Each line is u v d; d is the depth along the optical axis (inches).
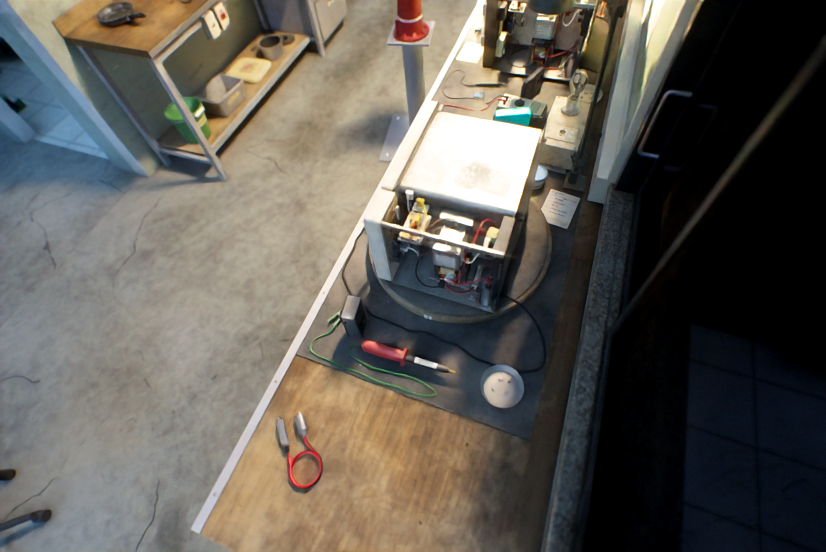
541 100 62.50
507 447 37.75
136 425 78.53
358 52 138.96
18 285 98.64
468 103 63.54
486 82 64.80
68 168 119.75
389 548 34.44
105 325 90.77
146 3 92.48
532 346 42.40
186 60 116.38
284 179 110.06
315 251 96.67
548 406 39.34
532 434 38.16
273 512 36.55
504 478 36.46
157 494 71.85
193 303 91.89
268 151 116.47
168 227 104.45
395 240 40.72
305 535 35.43
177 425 77.88
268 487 37.65
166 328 89.10
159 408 79.90
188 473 73.24
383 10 152.15
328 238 98.37
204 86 124.27
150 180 114.18
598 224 49.90
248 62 126.04
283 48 128.24
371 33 144.54
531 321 43.86
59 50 87.68
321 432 39.81
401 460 37.92
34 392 83.81
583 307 44.38
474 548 33.96
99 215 108.70
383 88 127.39
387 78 129.93
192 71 119.10
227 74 123.74
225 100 112.12
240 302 91.01
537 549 33.58
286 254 96.90
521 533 34.23
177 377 82.96
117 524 69.89
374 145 114.15
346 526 35.53
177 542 67.77
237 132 122.02
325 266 94.19
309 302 89.57
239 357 84.13
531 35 65.14
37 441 78.48
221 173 109.20
